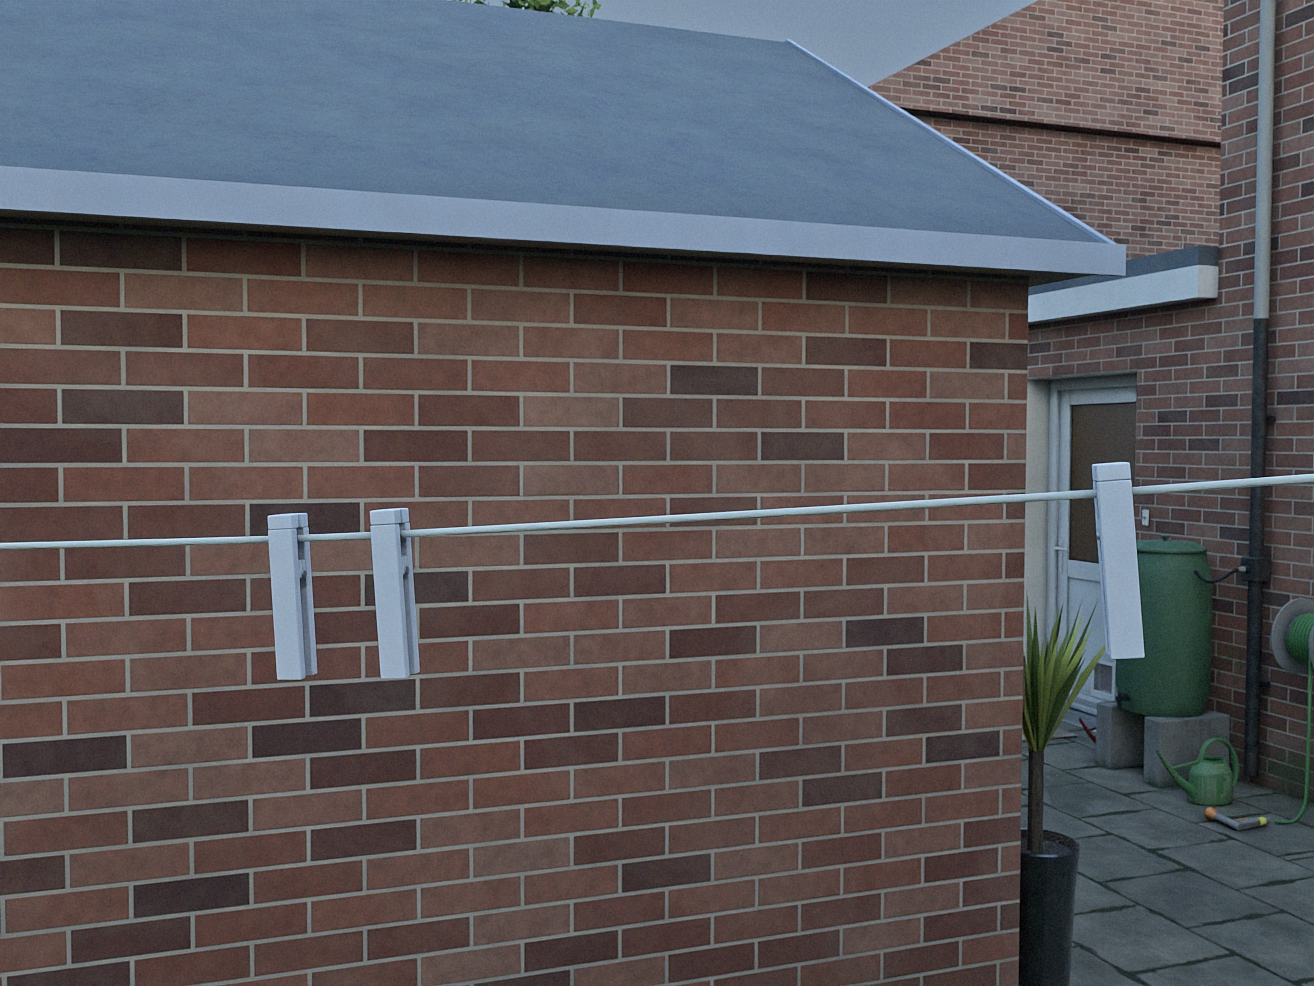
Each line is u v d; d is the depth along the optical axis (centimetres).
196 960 238.4
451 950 255.5
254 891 241.6
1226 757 596.0
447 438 251.1
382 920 250.4
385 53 333.3
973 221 289.7
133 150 231.5
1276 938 406.6
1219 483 55.2
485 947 258.0
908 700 290.8
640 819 268.8
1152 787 584.3
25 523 225.3
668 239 248.9
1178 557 587.9
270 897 242.7
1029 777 319.1
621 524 62.0
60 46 284.3
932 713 293.2
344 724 246.3
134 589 232.0
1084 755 644.1
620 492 264.3
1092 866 475.4
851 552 284.1
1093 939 405.6
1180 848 496.6
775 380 275.8
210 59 297.0
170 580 234.1
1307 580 559.3
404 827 251.2
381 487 247.0
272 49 315.8
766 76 396.2
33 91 251.9
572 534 261.0
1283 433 571.2
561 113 310.3
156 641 233.7
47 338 225.3
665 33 431.0
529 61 355.3
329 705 245.1
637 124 314.0
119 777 232.4
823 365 279.7
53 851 229.0
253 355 237.7
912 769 291.9
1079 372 708.8
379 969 250.6
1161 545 593.0
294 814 243.6
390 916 250.9
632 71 367.7
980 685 297.6
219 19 334.2
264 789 241.5
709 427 270.8
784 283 275.6
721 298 270.6
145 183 215.3
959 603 294.6
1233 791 578.2
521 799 259.4
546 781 261.1
